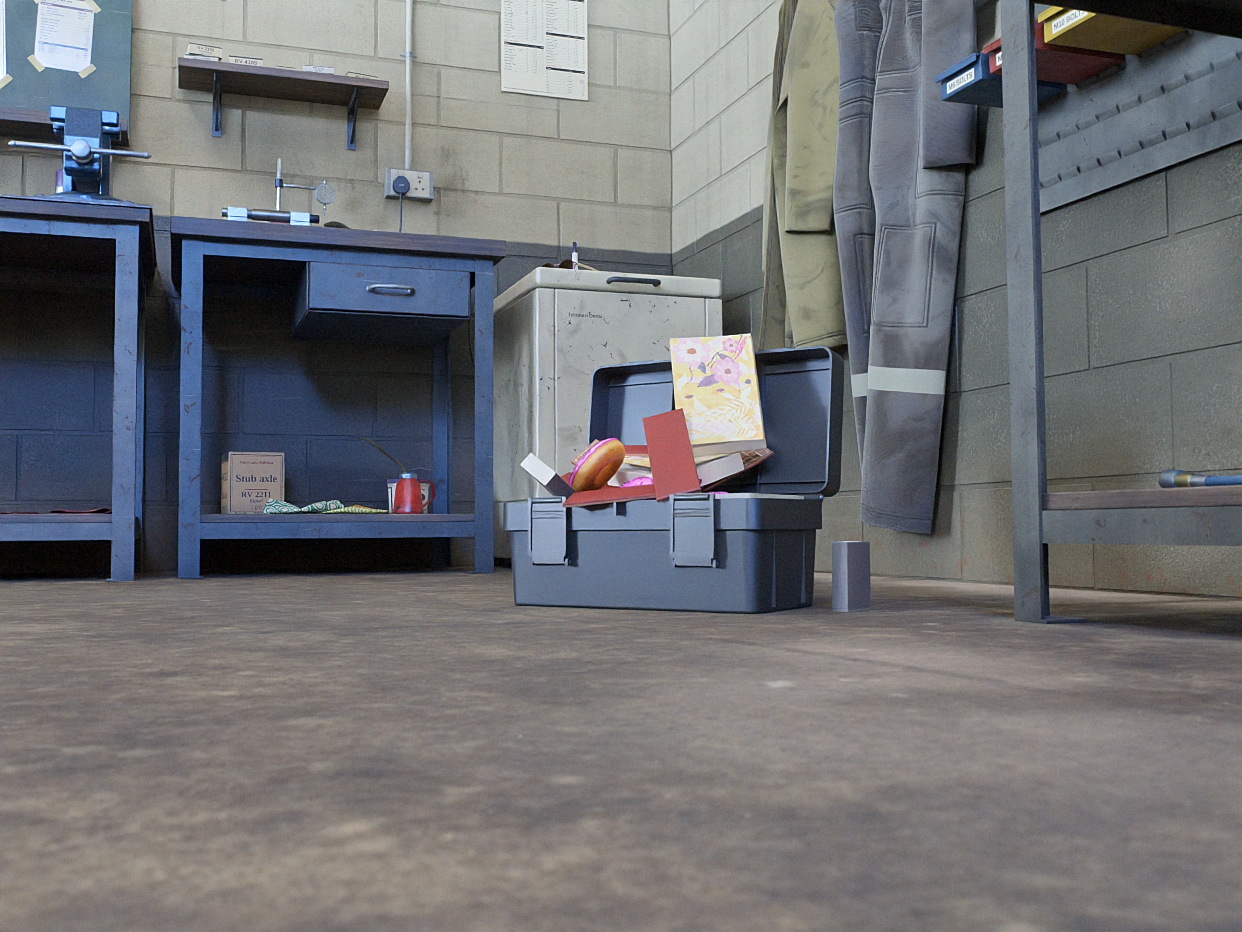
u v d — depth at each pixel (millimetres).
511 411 3585
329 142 3773
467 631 1426
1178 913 375
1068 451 2281
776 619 1583
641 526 1761
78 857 447
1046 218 2345
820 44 3027
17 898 397
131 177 3574
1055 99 2301
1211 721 740
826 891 401
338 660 1118
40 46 3471
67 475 3477
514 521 1887
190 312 3047
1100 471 2201
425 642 1291
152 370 3568
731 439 1858
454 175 3902
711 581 1707
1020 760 623
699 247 3925
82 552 3480
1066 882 409
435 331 3494
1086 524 1423
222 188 3659
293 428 3695
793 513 1755
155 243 3588
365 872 427
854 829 483
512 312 3587
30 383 3455
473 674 1006
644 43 4147
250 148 3692
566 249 4016
